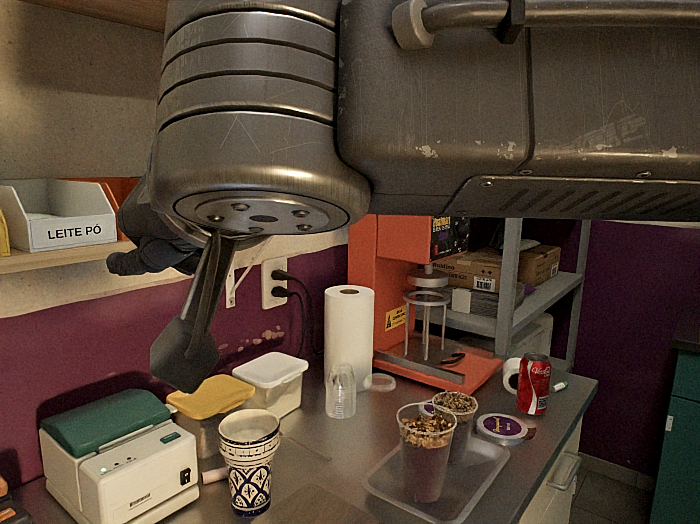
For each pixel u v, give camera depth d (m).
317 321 1.333
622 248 2.068
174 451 0.702
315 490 0.735
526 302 1.696
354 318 1.070
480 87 0.131
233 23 0.130
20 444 0.779
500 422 0.975
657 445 2.105
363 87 0.131
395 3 0.134
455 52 0.132
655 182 0.140
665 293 2.000
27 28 0.707
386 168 0.135
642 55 0.133
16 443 0.774
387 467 0.825
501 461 0.837
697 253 1.914
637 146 0.129
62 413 0.751
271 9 0.133
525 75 0.131
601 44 0.134
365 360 1.106
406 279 1.302
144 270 0.285
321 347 1.363
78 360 0.834
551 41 0.133
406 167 0.134
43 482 0.788
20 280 0.747
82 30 0.765
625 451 2.187
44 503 0.741
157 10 0.726
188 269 0.325
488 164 0.132
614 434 2.203
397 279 1.265
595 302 2.165
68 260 0.607
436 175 0.140
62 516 0.716
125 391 0.822
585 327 2.207
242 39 0.130
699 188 0.144
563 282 1.983
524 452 0.898
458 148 0.128
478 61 0.132
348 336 1.077
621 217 0.177
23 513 0.581
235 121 0.126
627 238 2.051
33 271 0.759
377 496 0.747
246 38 0.130
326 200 0.138
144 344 0.929
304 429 0.958
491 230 2.241
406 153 0.128
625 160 0.130
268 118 0.126
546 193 0.150
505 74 0.131
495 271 1.518
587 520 1.971
